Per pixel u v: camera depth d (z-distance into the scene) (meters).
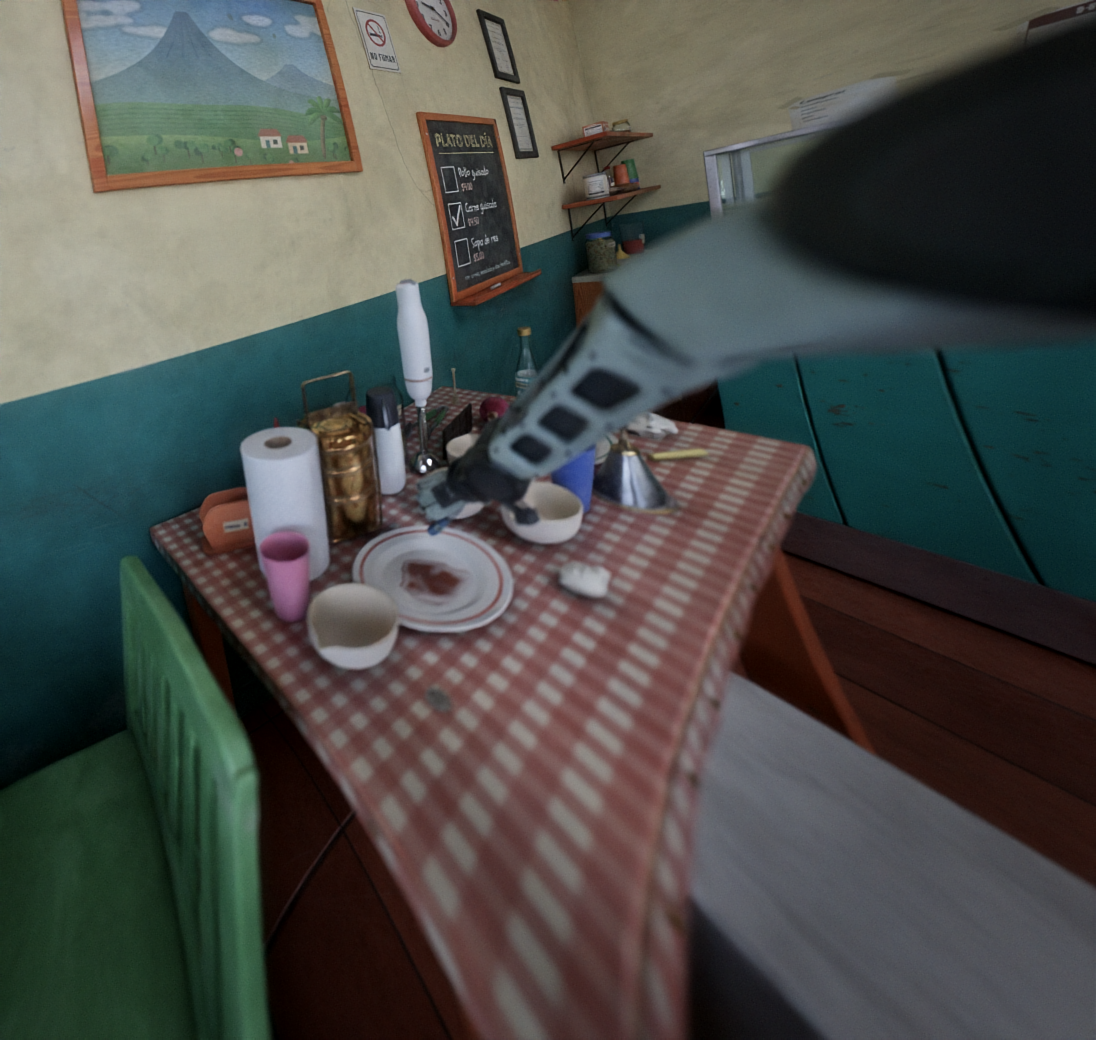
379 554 0.599
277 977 0.595
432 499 0.538
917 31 1.436
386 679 0.398
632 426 0.686
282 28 1.078
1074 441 0.845
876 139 0.141
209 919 0.356
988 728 0.811
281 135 1.051
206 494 0.931
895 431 0.927
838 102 1.516
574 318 1.796
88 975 0.417
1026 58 0.128
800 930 0.418
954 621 0.948
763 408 1.030
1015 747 0.795
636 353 0.229
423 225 1.271
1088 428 0.837
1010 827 0.724
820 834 0.459
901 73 1.453
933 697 0.836
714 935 0.421
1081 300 0.127
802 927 0.419
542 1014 0.238
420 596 0.499
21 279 0.801
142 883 0.454
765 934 0.414
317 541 0.606
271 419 1.007
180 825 0.448
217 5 0.999
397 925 0.613
